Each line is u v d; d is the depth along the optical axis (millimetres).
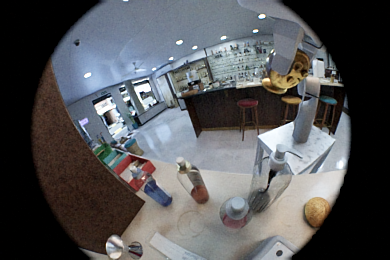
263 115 1510
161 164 437
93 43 769
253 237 117
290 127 447
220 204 217
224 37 2582
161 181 348
